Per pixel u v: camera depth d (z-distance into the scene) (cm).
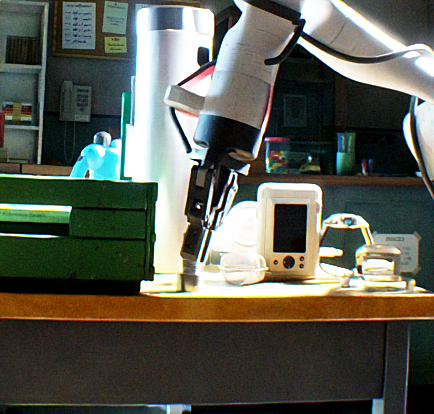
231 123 94.2
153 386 93.1
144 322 93.7
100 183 92.6
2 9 535.2
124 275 91.9
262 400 94.7
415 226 334.7
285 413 318.0
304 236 108.4
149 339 93.6
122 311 90.0
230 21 524.9
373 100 574.1
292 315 92.7
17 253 90.5
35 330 91.9
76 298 89.4
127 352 93.1
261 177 324.2
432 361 329.9
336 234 329.4
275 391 95.0
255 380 94.8
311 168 333.9
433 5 580.3
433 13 579.8
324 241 328.3
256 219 111.5
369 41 100.0
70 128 541.5
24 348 91.5
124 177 127.1
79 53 546.2
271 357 95.4
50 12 547.5
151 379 93.1
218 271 117.1
